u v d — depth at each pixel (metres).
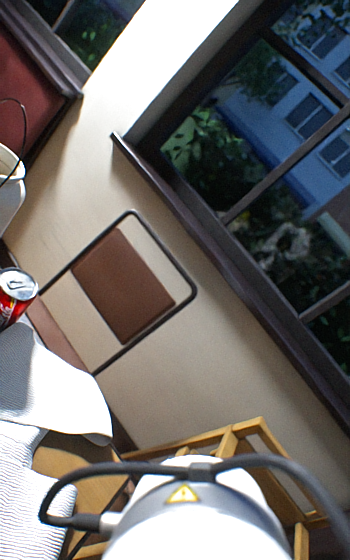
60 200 1.170
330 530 0.783
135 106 0.973
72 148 1.112
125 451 1.172
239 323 0.915
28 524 0.304
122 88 0.985
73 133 1.101
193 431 1.039
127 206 1.036
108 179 1.057
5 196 0.408
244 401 0.940
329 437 0.835
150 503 0.099
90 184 1.095
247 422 0.764
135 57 0.949
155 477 0.140
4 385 0.397
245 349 0.917
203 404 1.007
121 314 0.848
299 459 0.883
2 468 0.325
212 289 0.940
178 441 0.911
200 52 0.884
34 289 0.428
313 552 0.754
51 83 1.045
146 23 0.915
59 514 0.327
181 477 0.108
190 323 0.988
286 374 0.871
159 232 0.995
